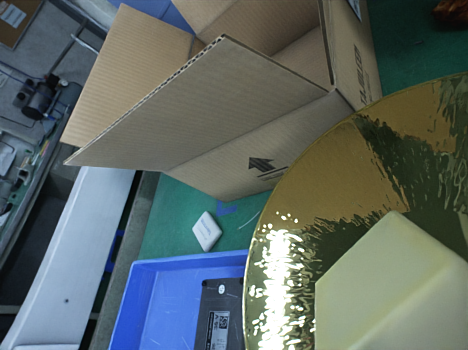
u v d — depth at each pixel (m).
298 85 0.243
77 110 0.419
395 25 0.417
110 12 0.718
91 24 3.726
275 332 0.234
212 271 0.457
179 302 0.482
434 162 0.204
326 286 0.198
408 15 0.409
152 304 0.529
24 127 2.757
